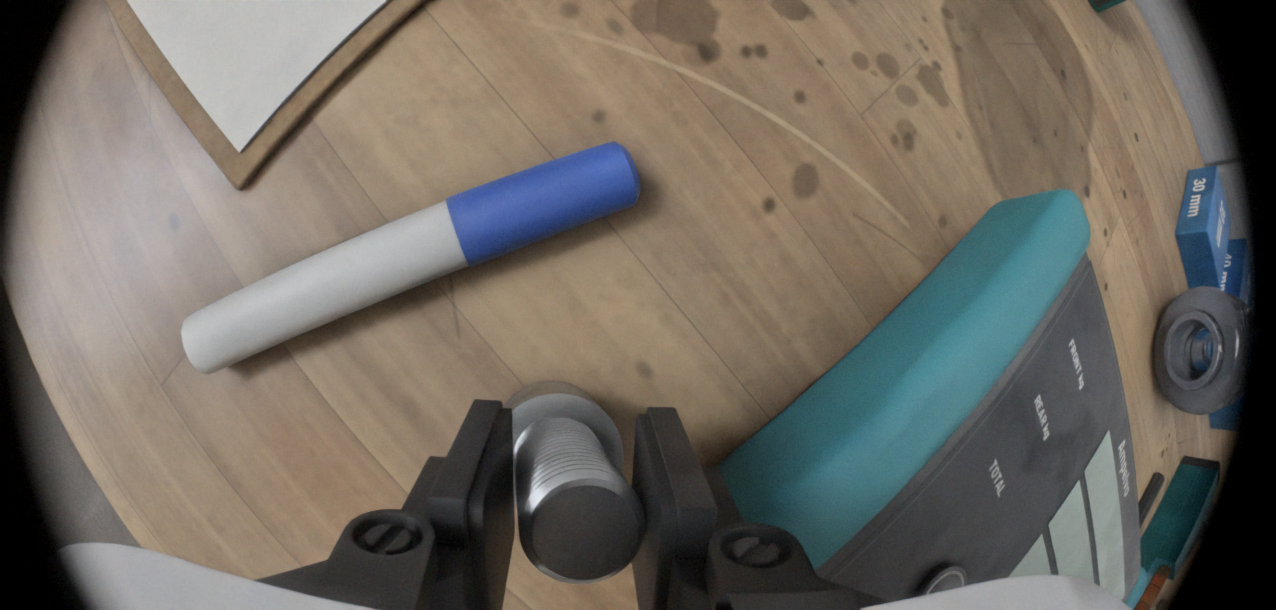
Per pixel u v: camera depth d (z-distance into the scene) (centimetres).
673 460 8.3
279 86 12.5
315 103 13.0
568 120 14.7
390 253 12.0
